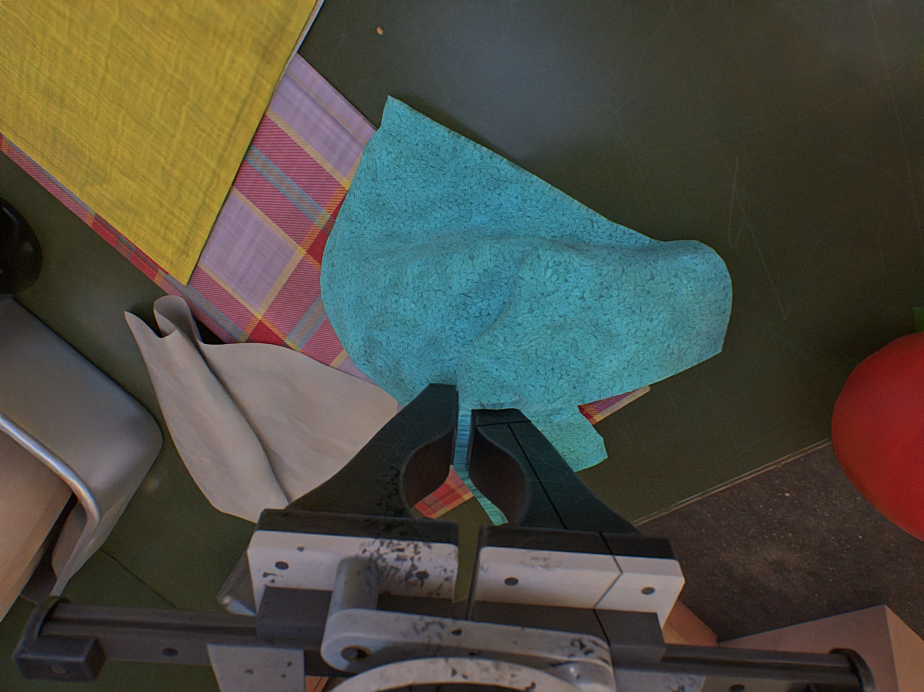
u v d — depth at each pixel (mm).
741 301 217
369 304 219
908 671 1336
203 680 570
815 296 206
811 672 133
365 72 223
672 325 194
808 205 192
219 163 264
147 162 279
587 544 133
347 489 152
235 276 303
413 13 205
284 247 281
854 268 197
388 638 111
